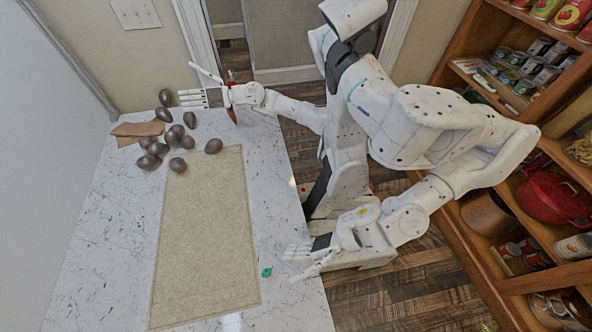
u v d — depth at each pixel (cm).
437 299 140.0
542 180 109.8
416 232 52.1
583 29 83.8
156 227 84.0
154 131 110.2
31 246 67.3
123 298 70.4
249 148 106.9
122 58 106.0
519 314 120.7
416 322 133.0
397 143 41.3
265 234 82.7
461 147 42.7
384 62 135.7
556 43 109.1
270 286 72.7
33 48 79.1
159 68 113.2
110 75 110.9
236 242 80.7
